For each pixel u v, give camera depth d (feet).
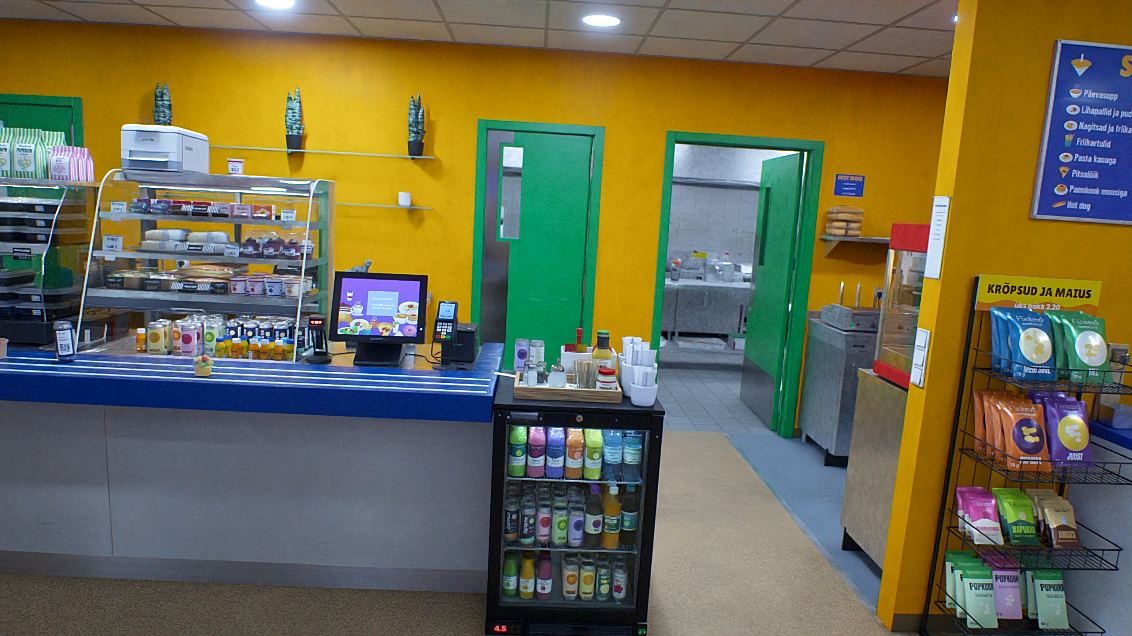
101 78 15.157
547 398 8.291
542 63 15.494
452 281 16.188
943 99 15.970
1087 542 8.481
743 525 12.075
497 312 16.382
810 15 11.809
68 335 8.344
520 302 16.370
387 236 15.964
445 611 9.021
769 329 18.150
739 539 11.535
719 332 29.038
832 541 11.632
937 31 12.238
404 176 15.765
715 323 28.970
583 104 15.671
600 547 8.666
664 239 16.191
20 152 9.674
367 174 15.725
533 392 8.273
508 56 15.441
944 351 8.501
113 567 9.239
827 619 9.305
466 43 15.317
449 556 9.407
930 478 8.763
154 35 15.062
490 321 16.409
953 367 8.539
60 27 14.950
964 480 8.787
